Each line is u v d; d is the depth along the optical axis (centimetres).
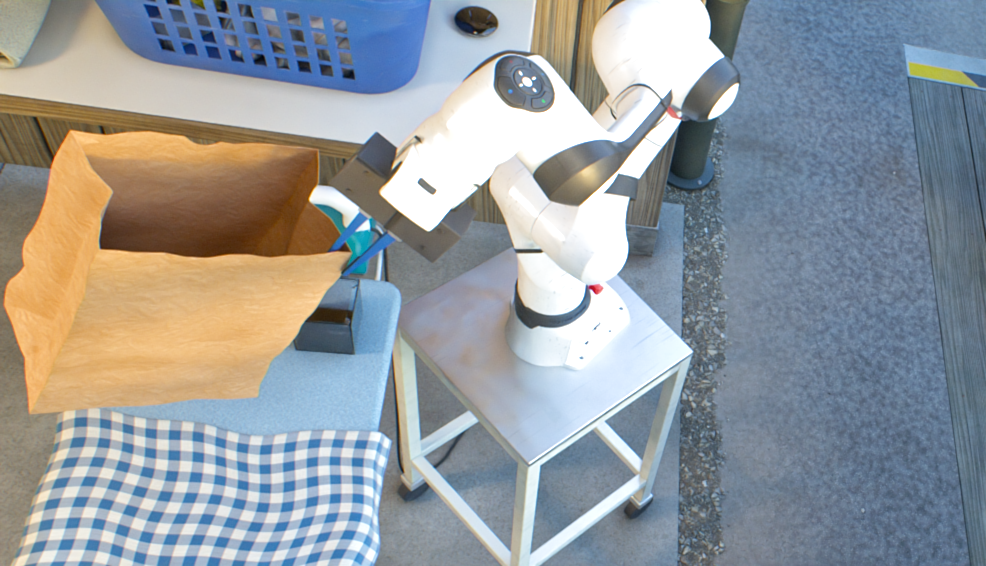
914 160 361.5
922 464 300.6
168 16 177.3
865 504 288.6
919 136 368.3
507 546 253.2
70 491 149.7
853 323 318.5
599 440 274.2
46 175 265.6
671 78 159.2
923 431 306.4
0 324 244.2
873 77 376.5
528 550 221.7
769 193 334.6
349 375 170.8
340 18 179.4
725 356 299.1
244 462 158.9
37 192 262.7
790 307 314.5
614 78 141.7
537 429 192.3
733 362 298.9
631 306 211.5
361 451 164.7
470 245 292.0
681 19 146.7
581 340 199.4
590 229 170.2
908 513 291.2
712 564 266.9
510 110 115.3
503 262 207.8
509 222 175.9
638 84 138.9
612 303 203.0
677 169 322.6
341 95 195.7
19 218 258.0
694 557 266.4
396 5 176.0
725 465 281.9
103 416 156.2
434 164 119.3
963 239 349.8
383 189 116.8
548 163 125.3
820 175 345.0
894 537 286.1
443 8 213.7
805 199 337.8
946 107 380.1
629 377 203.3
